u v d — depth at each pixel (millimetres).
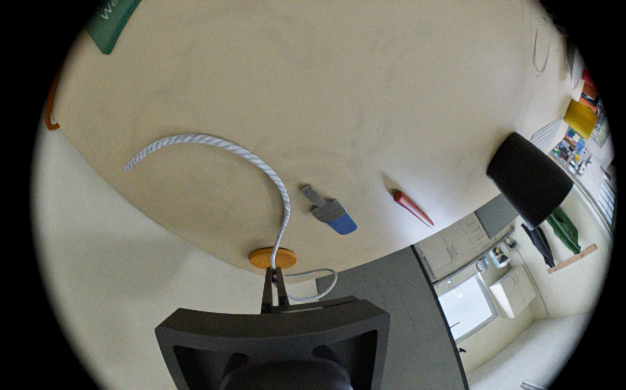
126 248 91
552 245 581
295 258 163
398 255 616
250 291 286
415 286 507
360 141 82
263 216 112
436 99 67
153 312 91
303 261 192
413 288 505
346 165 93
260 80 51
